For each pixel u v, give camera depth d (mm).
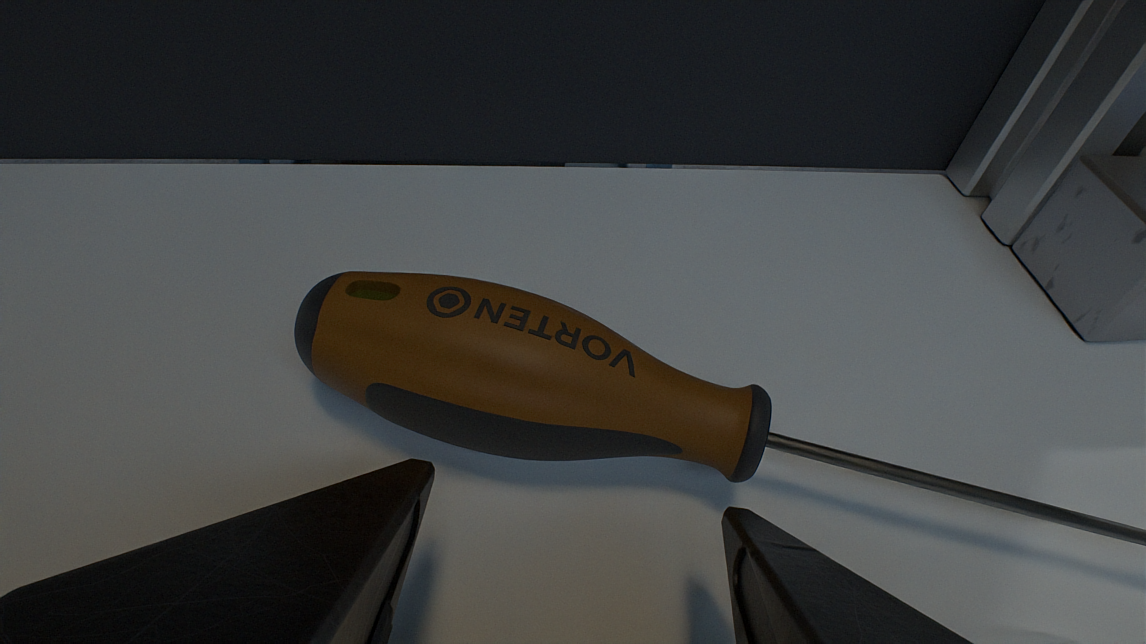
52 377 142
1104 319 175
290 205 187
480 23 176
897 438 154
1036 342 180
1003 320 185
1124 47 164
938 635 71
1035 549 138
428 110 194
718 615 123
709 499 139
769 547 90
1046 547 138
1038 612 129
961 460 151
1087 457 155
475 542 128
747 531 94
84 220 175
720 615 123
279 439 138
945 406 162
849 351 171
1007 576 133
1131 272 167
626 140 209
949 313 184
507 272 178
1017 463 152
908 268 196
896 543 136
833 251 197
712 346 167
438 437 128
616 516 134
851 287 187
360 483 89
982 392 166
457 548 126
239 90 182
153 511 125
